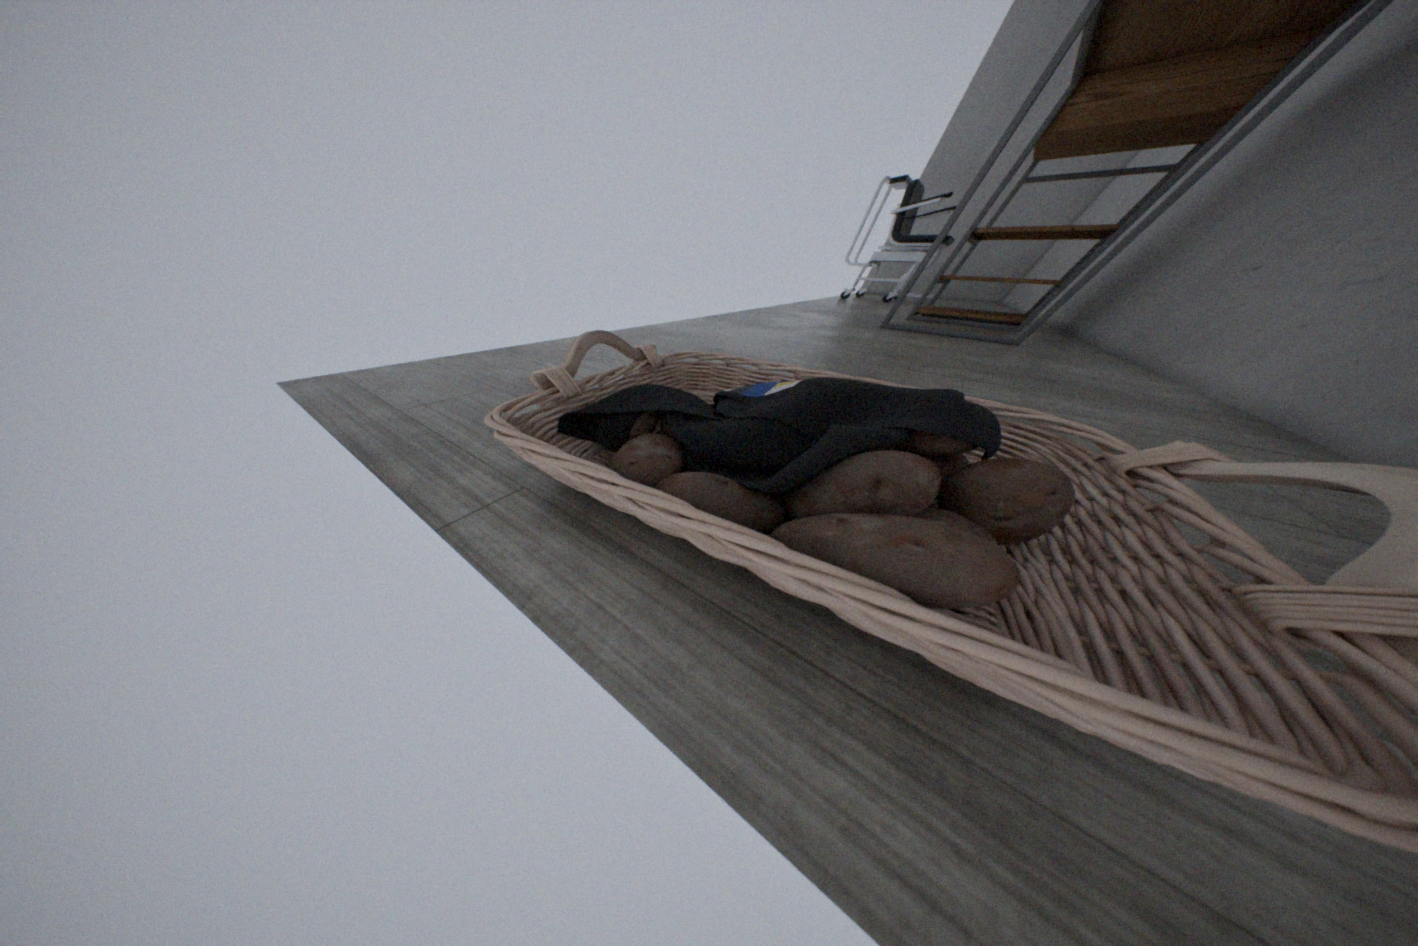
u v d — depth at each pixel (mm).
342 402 446
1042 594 188
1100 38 831
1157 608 156
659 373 417
